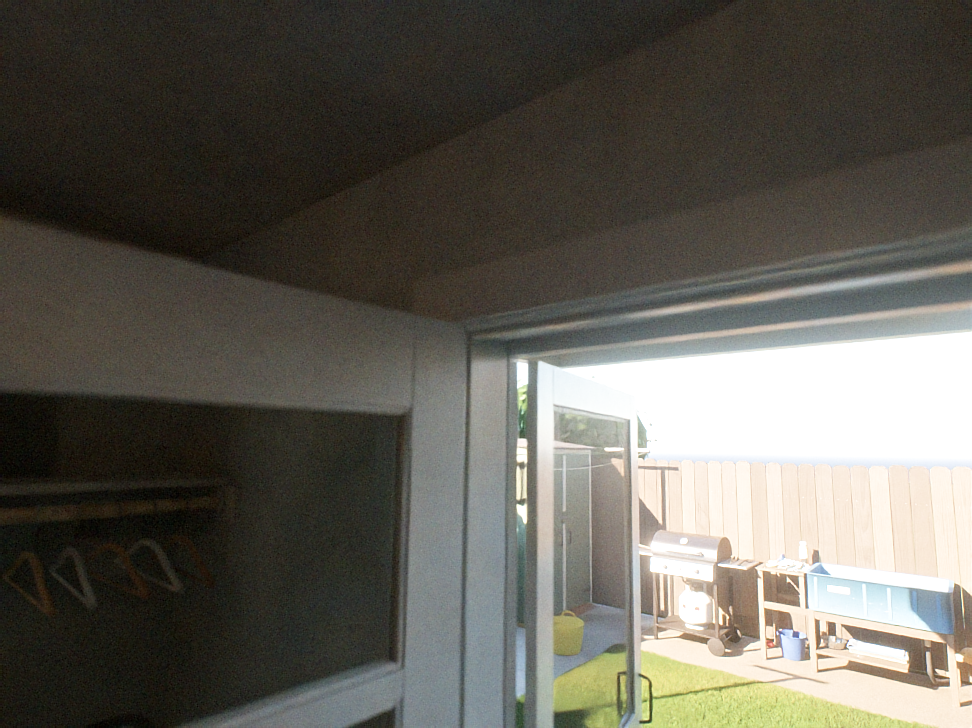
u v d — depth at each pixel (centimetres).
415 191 111.5
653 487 626.7
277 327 71.0
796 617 523.5
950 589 420.8
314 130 103.9
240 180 124.2
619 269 77.6
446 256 103.6
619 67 83.3
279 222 146.8
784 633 507.4
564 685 121.4
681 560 525.0
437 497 88.7
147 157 114.7
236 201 135.1
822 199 62.0
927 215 55.7
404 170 114.5
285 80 89.6
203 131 104.7
